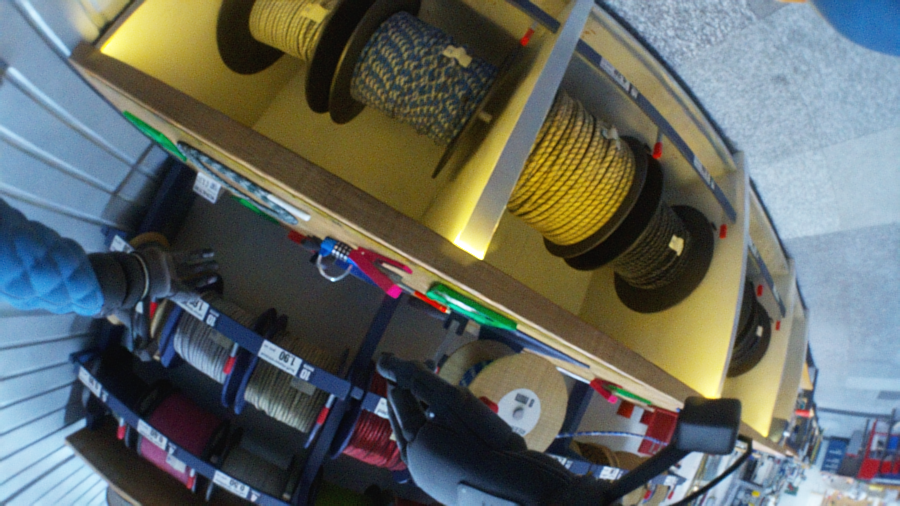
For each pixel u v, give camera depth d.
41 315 0.293
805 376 1.327
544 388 0.487
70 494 0.314
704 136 0.732
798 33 0.292
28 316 0.247
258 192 0.384
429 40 0.592
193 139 0.274
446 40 0.589
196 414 0.641
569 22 0.496
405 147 1.087
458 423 0.164
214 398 0.817
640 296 0.910
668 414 0.696
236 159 0.276
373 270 0.396
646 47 0.662
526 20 0.719
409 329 1.043
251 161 0.280
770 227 0.830
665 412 0.695
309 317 0.947
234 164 0.295
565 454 0.870
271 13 0.526
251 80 0.750
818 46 0.266
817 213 0.646
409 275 0.464
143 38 0.300
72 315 0.413
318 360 0.734
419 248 0.328
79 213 0.374
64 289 0.122
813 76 0.342
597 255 0.786
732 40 0.464
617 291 1.024
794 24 0.283
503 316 0.404
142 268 0.258
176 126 0.257
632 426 1.335
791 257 0.918
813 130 0.457
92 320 0.503
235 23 0.502
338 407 0.749
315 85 0.605
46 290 0.098
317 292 0.961
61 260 0.115
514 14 0.716
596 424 1.259
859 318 0.726
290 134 0.964
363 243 0.384
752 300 0.852
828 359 1.216
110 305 0.199
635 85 0.736
